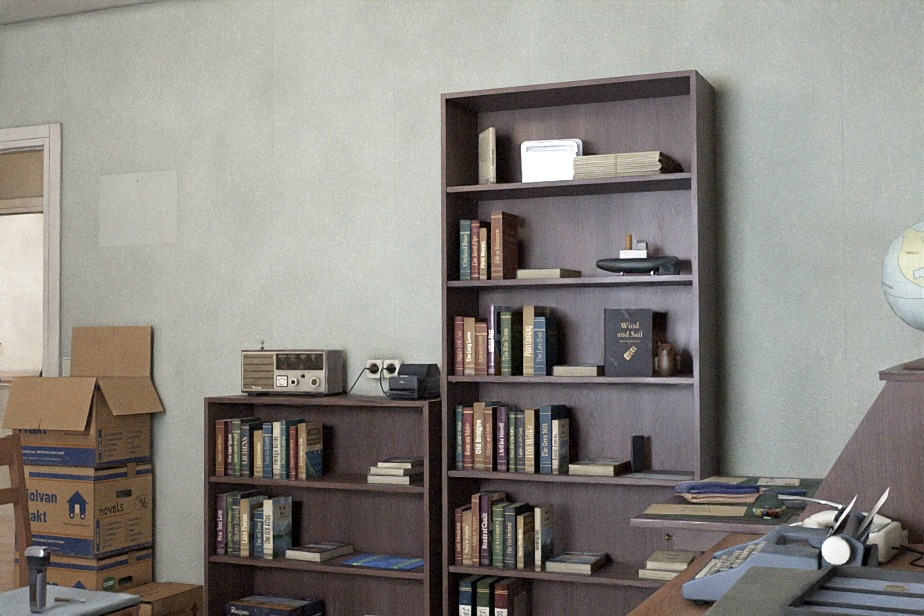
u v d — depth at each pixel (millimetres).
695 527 2632
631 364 3769
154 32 4845
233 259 4659
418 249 4337
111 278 4899
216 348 4680
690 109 3632
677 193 3926
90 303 4940
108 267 4907
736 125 3886
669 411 3918
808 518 2421
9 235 10580
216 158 4705
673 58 3976
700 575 1917
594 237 4037
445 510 3924
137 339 4783
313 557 4166
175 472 4744
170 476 4753
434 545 3963
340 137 4481
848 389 3723
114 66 4923
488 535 3917
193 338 4726
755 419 3836
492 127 4198
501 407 3894
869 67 3722
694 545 2654
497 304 4173
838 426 3732
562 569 3801
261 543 4243
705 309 3699
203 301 4711
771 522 2605
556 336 3951
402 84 4382
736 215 3878
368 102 4437
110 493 4504
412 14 4373
